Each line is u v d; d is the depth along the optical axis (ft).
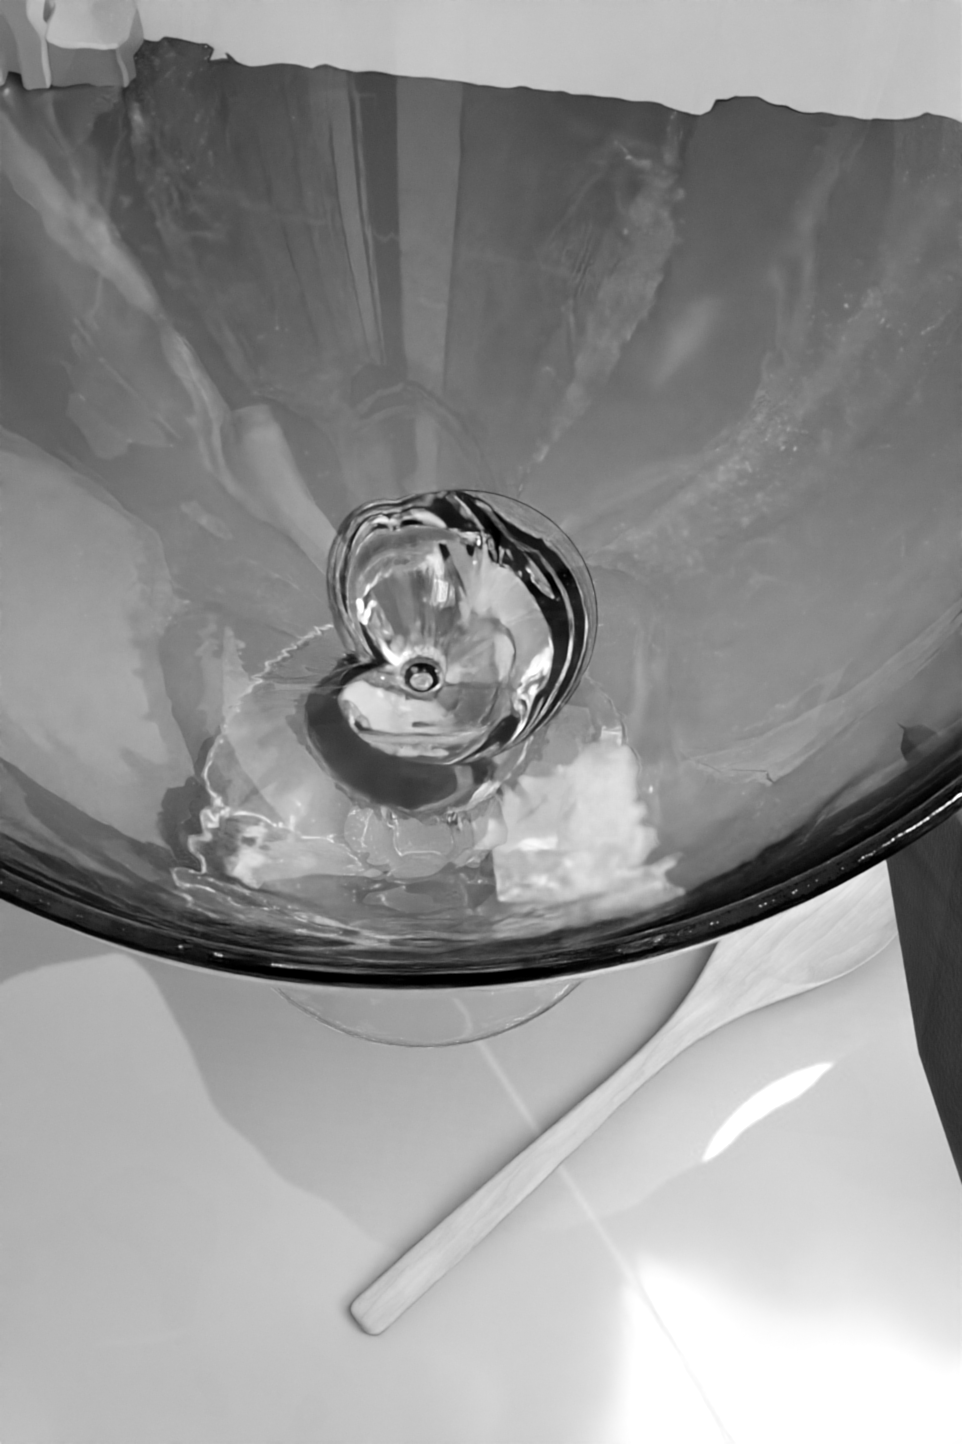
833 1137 1.853
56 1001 1.890
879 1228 1.818
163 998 1.894
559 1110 1.857
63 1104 1.847
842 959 1.902
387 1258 1.794
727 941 1.885
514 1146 1.841
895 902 0.416
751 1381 1.756
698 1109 1.861
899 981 1.921
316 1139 1.839
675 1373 1.757
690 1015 1.853
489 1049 1.881
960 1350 1.772
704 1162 1.840
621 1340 1.768
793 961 1.902
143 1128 1.839
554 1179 1.829
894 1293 1.793
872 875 1.951
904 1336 1.776
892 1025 1.902
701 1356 1.764
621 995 1.908
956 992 0.372
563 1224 1.811
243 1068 1.867
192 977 1.904
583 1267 1.795
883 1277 1.798
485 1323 1.772
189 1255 1.790
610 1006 1.902
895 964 1.929
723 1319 1.779
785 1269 1.799
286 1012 1.891
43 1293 1.773
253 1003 1.894
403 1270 1.758
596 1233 1.809
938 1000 0.382
